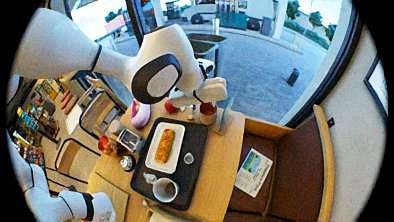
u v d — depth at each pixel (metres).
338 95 0.201
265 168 0.586
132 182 0.344
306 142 0.376
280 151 0.594
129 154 0.431
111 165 0.395
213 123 0.500
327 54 0.236
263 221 0.418
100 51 0.144
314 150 0.300
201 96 0.349
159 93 0.196
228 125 0.475
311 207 0.157
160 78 0.179
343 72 0.145
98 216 0.168
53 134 1.274
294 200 0.277
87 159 1.074
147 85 0.169
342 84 0.166
